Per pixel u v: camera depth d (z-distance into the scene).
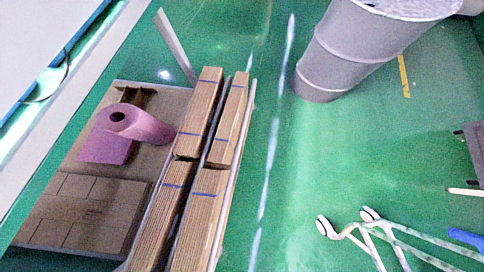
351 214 0.977
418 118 1.231
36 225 0.708
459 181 1.067
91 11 0.309
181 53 0.702
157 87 1.040
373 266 0.886
